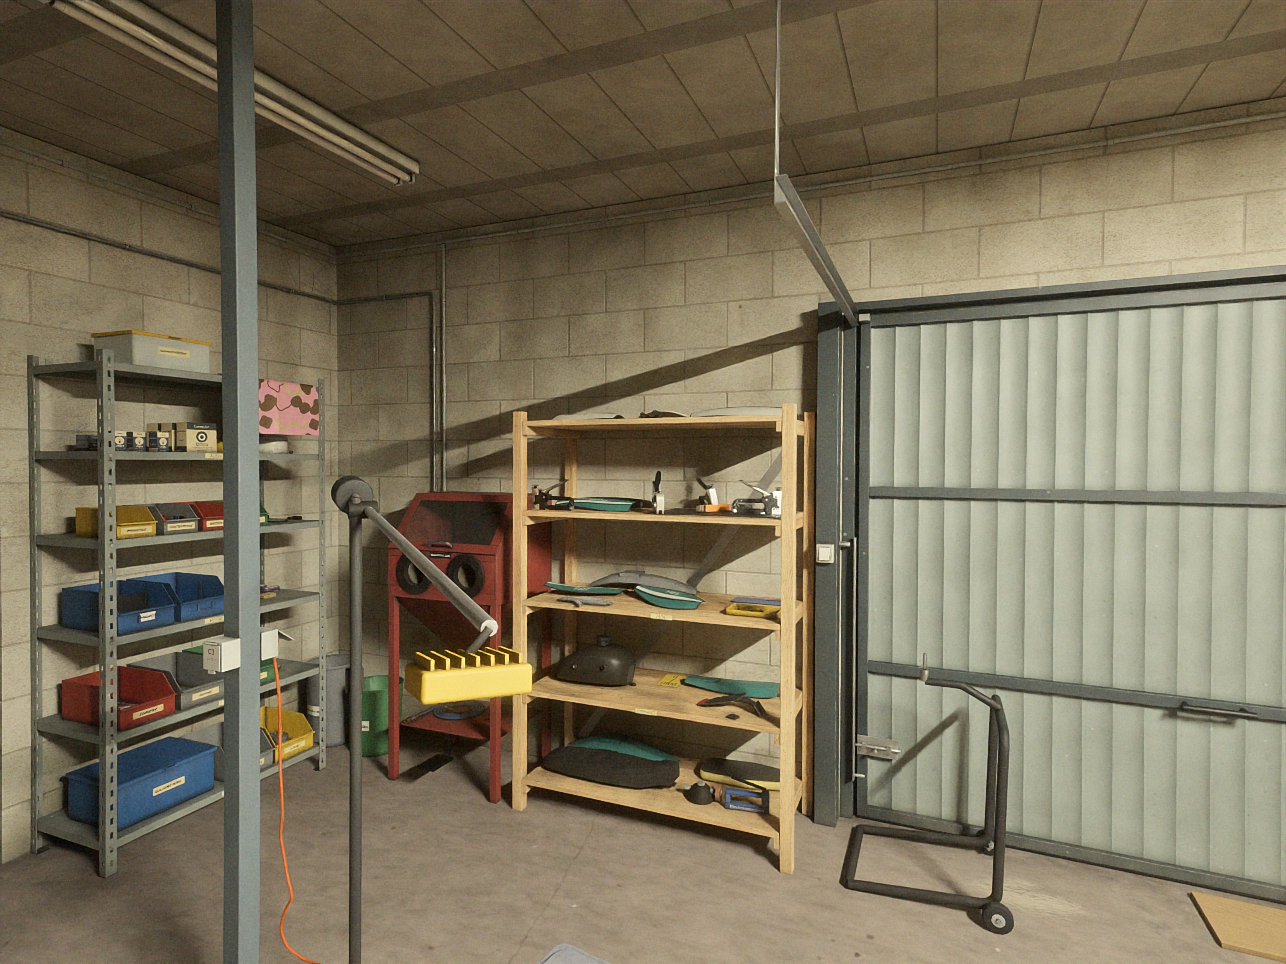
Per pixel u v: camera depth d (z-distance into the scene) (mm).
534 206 3336
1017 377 2721
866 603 2920
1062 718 2683
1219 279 2431
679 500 3213
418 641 3816
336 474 4014
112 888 2472
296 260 3755
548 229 3458
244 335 1796
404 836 2793
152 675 2807
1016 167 2663
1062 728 2683
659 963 2095
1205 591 2506
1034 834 2727
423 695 776
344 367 3991
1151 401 2556
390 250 3823
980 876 2545
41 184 2709
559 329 3443
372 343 3908
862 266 2884
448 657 859
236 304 1778
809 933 2231
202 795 2888
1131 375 2579
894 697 2914
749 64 2146
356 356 3955
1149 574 2568
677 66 2157
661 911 2333
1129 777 2604
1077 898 2426
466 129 2570
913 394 2868
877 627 2937
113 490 2528
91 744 2884
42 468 2716
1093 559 2634
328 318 3952
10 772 2641
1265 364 2432
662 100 2358
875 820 2920
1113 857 2599
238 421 1784
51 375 2733
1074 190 2591
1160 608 2557
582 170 2923
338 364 4008
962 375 2796
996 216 2691
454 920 2288
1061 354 2663
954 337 2805
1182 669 2536
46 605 2734
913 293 2809
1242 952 2175
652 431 3259
